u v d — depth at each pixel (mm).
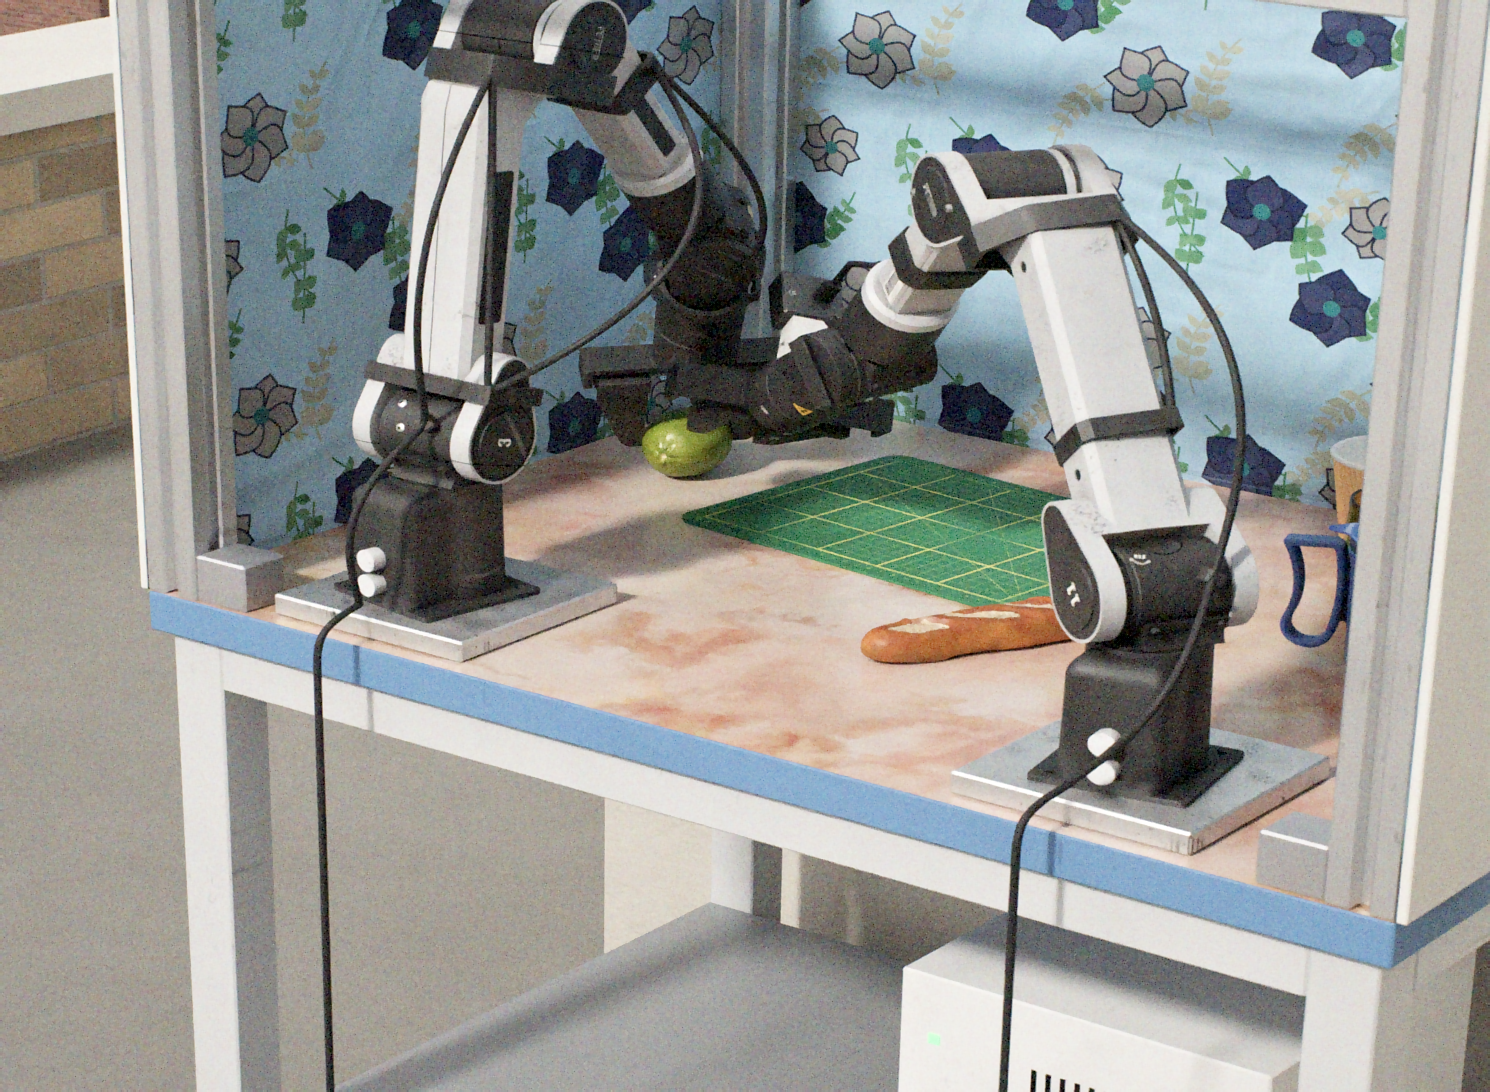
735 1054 2661
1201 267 2522
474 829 3592
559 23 2173
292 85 2314
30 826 3588
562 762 2183
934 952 2305
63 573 4323
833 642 2253
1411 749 1820
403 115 2403
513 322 2550
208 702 2351
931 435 2684
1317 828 1896
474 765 3754
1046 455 2639
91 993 3229
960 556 2408
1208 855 1940
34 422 4781
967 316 2650
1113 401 1987
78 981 3252
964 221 2033
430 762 3760
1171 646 1970
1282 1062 2163
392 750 3791
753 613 2302
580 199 2571
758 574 2376
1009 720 2128
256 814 2398
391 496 2233
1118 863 1951
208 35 2188
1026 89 2557
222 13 2249
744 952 2830
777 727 2113
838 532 2454
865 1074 2633
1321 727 2123
